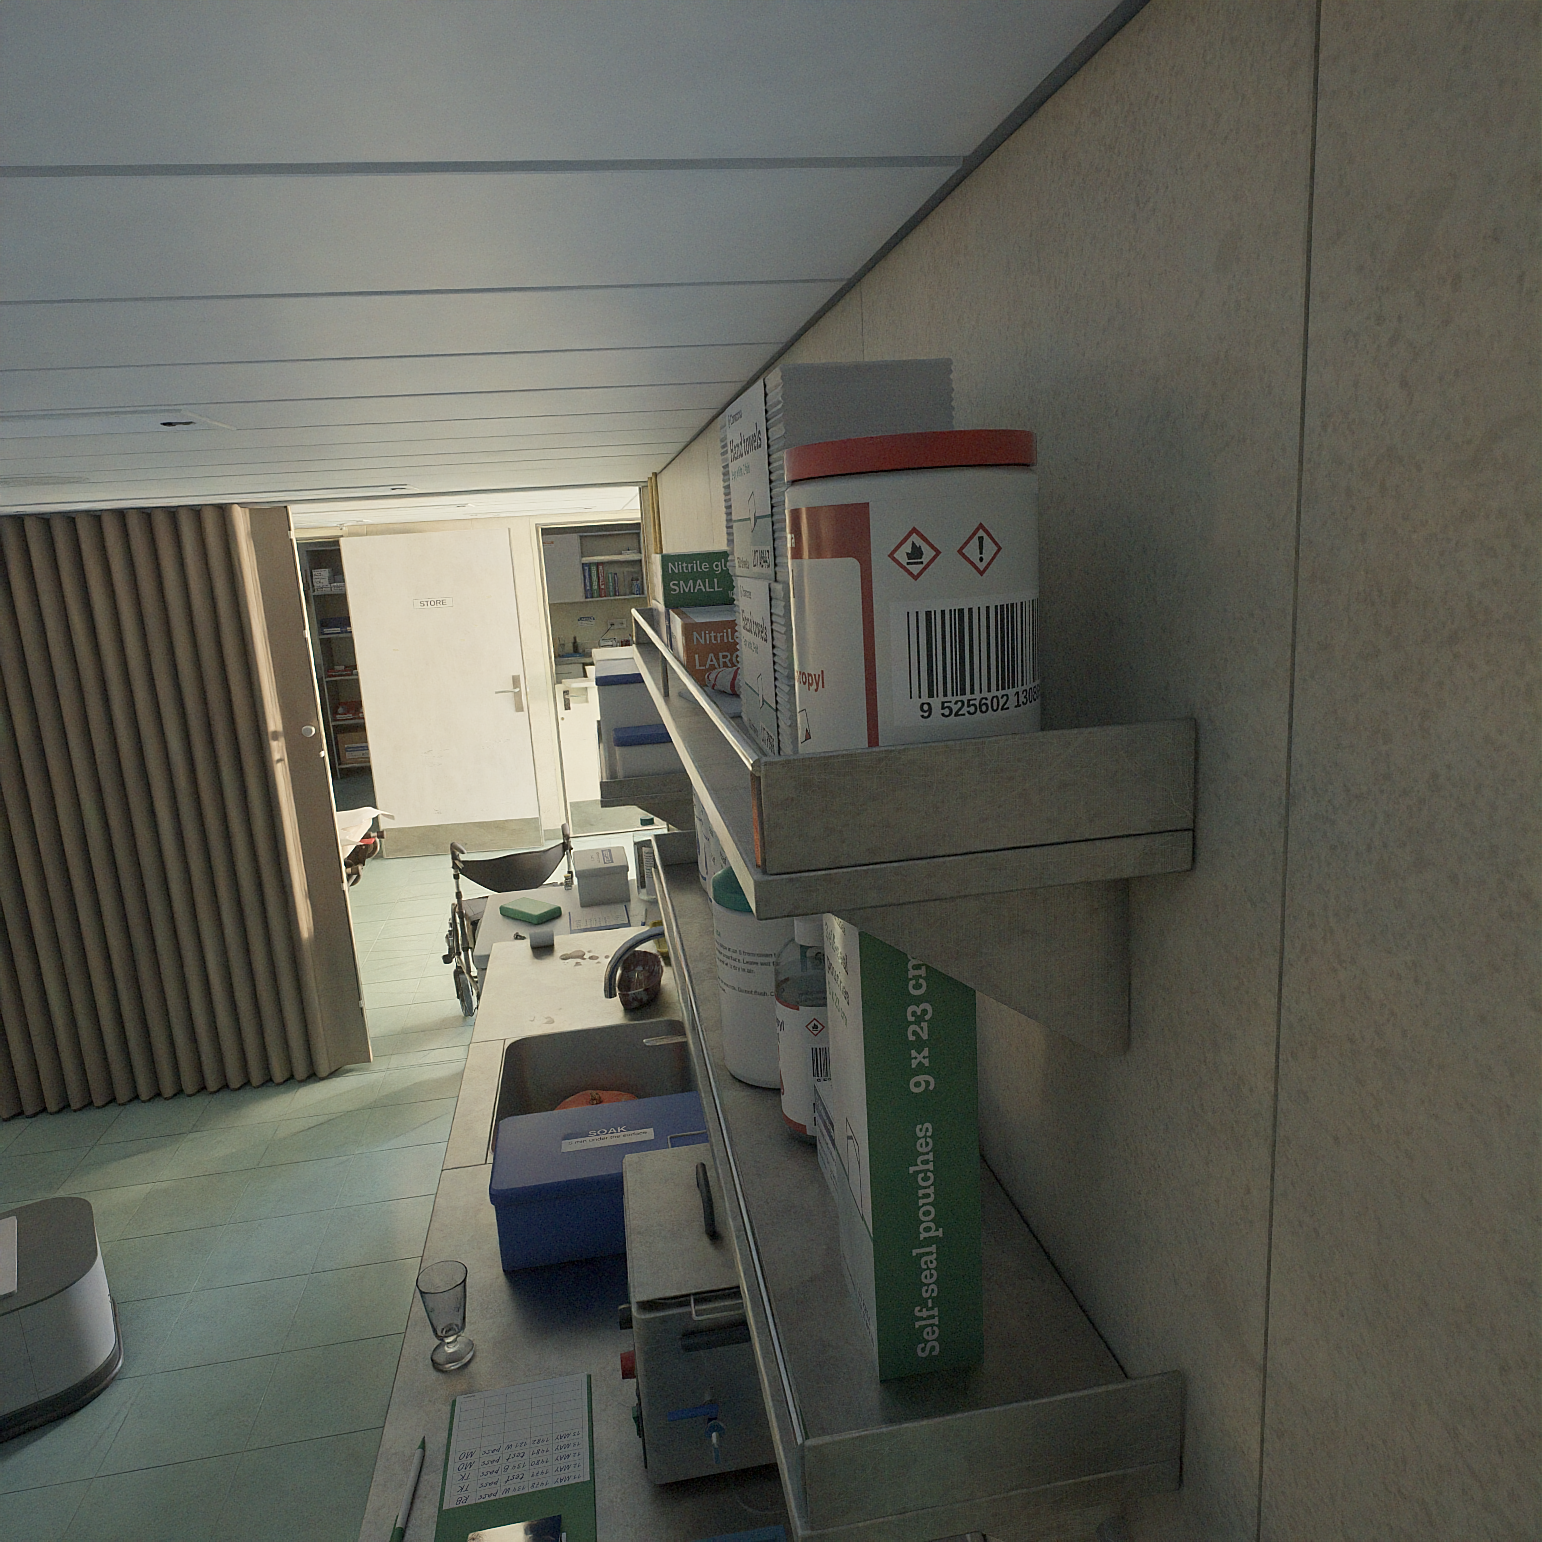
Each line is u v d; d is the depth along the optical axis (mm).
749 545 698
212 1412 2439
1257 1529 494
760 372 1492
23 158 564
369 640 6571
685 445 2555
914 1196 596
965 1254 608
